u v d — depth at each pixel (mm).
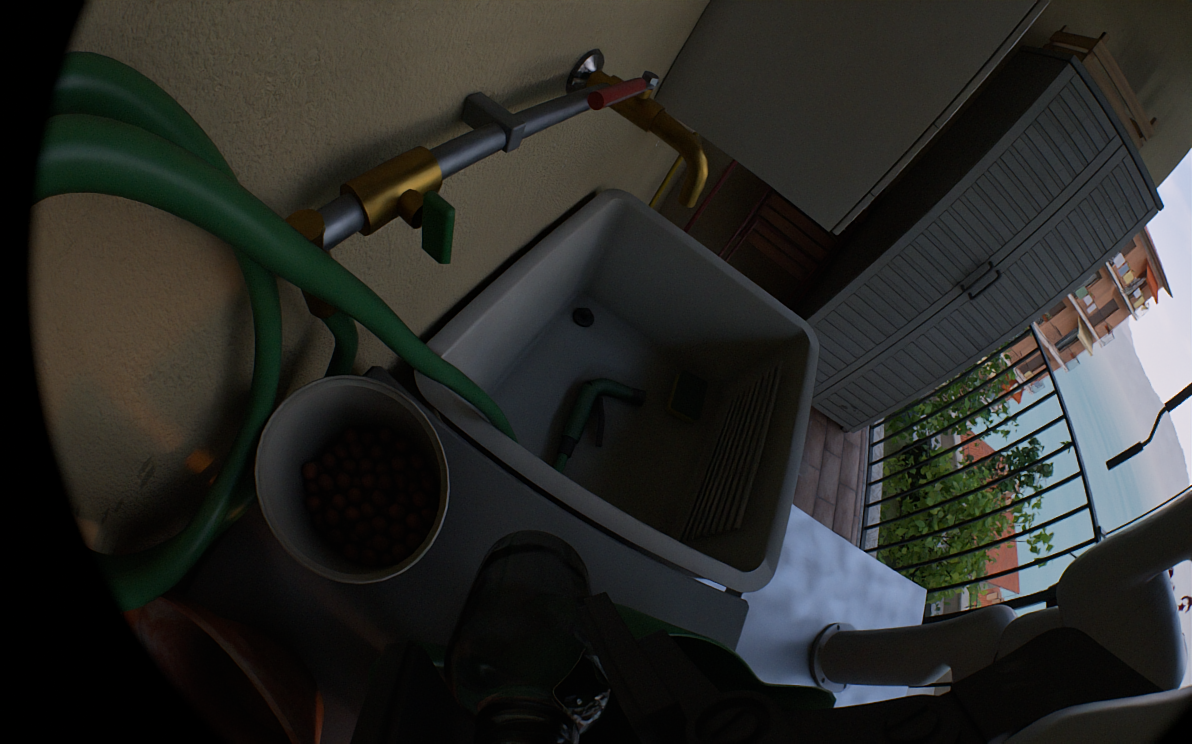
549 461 590
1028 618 211
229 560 108
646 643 54
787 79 541
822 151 583
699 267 723
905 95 491
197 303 96
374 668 79
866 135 545
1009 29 378
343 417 201
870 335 1438
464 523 244
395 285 282
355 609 154
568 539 277
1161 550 75
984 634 259
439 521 165
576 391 697
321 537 155
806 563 537
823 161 591
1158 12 609
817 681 388
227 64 69
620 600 261
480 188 329
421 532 199
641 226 716
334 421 196
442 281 364
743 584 368
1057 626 162
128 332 53
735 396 788
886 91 499
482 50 213
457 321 406
